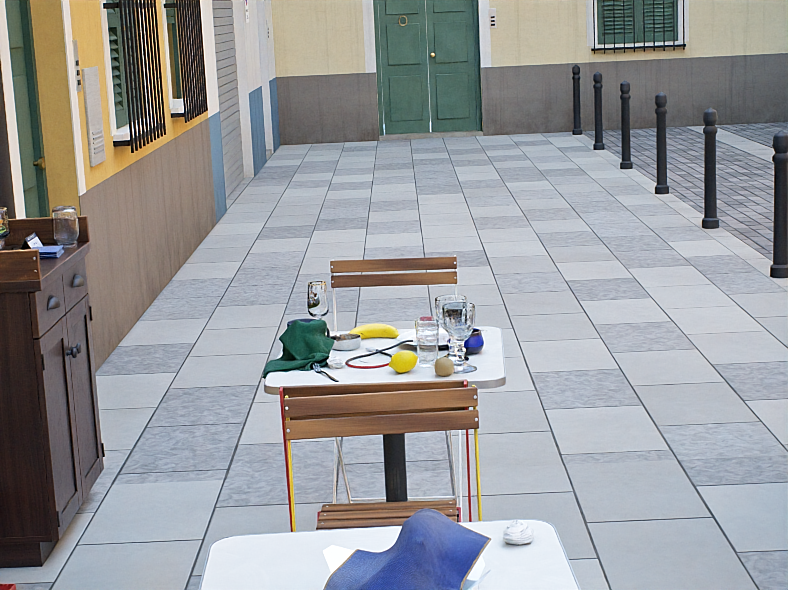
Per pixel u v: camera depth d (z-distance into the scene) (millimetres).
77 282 4798
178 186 9727
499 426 5722
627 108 13870
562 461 5253
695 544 4403
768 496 4789
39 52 6603
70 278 4762
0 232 4714
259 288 8818
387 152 16662
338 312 8013
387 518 3429
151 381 6689
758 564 4227
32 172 6525
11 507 4432
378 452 5462
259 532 4679
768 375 6288
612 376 6393
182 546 4588
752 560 4259
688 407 5861
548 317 7637
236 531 4698
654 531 4525
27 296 4302
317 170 15140
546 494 4910
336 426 2993
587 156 15255
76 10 6867
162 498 5054
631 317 7544
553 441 5495
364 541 2507
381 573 2146
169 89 9515
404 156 16131
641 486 4945
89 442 4963
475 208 11801
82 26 6984
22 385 4356
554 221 10915
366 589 2116
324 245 10309
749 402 5891
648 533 4511
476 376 3576
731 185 12459
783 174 8275
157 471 5359
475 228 10758
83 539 4691
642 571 4216
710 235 9960
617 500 4819
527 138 17547
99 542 4658
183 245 9829
